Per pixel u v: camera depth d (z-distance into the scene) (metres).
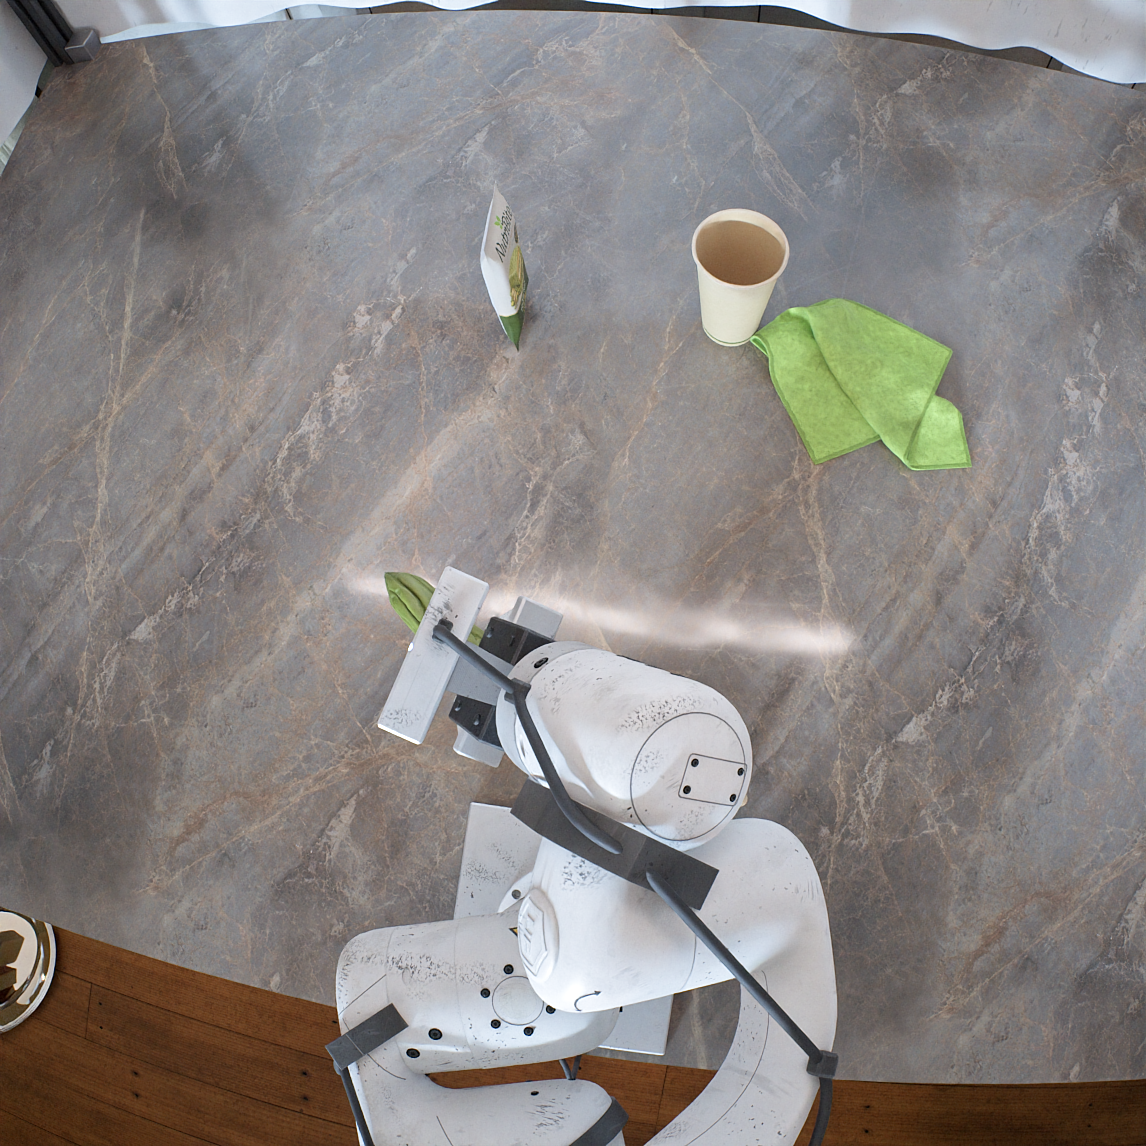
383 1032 0.477
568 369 0.935
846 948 0.765
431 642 0.467
